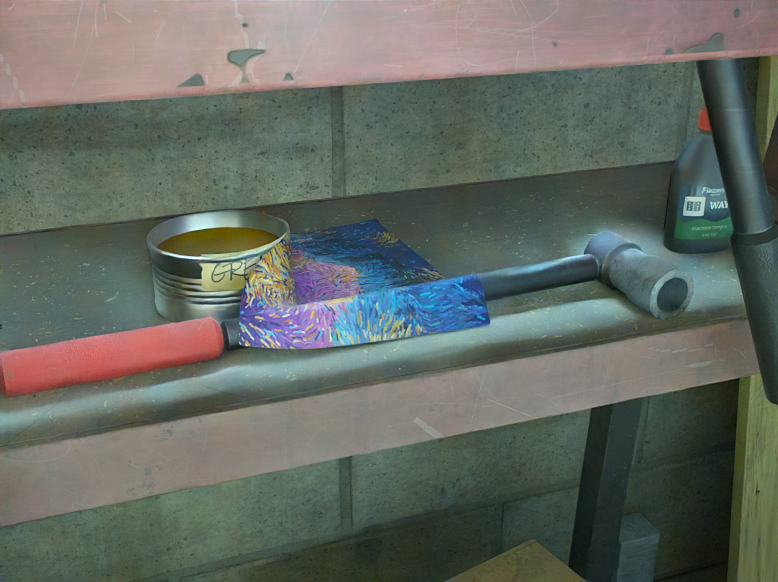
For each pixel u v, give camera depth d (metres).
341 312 0.519
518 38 0.396
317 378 0.486
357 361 0.503
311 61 0.369
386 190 0.938
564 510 1.201
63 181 0.824
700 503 1.288
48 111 0.797
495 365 0.501
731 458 1.275
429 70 0.388
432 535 1.138
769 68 0.927
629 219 0.719
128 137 0.829
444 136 0.937
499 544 1.191
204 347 0.490
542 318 0.554
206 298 0.535
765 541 1.088
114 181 0.839
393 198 0.768
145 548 1.002
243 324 0.501
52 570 0.973
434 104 0.919
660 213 0.733
